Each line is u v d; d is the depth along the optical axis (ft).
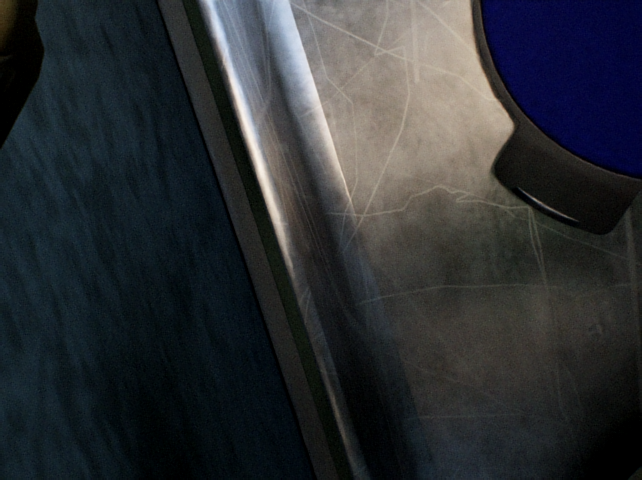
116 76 0.712
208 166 0.832
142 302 0.659
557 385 0.310
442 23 0.295
